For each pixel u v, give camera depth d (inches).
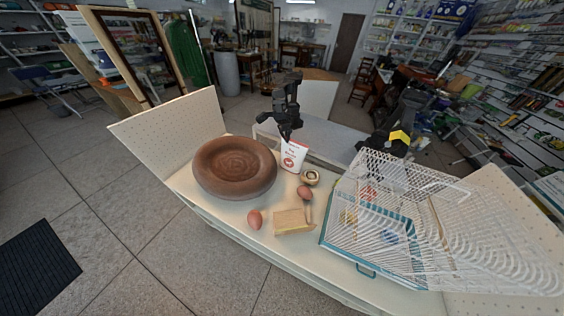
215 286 33.62
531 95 56.64
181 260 36.94
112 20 33.96
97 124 81.90
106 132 76.43
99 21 31.86
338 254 17.23
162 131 20.87
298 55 179.12
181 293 31.95
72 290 29.67
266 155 24.97
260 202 22.48
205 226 44.28
